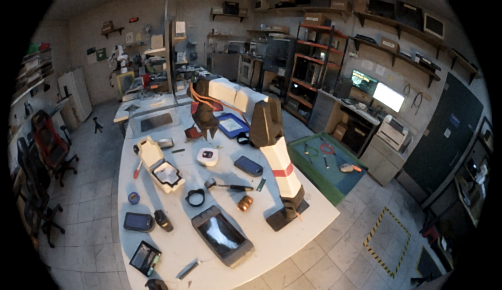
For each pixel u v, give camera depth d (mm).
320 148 952
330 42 1758
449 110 698
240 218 528
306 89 2883
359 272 768
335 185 708
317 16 1782
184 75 1993
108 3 1363
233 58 3973
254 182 676
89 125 2058
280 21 3082
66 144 993
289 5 2394
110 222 908
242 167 722
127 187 534
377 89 1692
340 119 2526
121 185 531
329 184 694
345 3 1419
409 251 730
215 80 433
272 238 471
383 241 975
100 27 1670
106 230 823
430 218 970
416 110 1267
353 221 1249
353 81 1941
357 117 1822
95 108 2677
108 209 1005
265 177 705
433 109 978
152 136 848
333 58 2352
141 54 2917
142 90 1462
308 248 1055
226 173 700
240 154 814
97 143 1711
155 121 966
